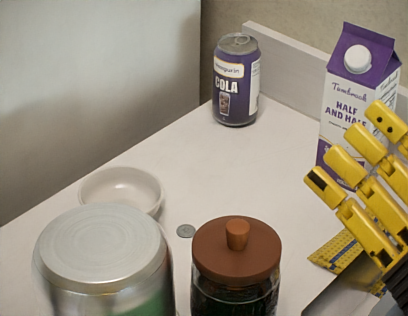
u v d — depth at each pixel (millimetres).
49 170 1131
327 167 1100
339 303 882
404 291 502
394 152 1154
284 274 976
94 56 1105
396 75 1033
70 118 1120
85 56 1092
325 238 1026
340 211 555
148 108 1240
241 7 1254
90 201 1050
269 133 1196
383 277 515
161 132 1193
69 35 1053
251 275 827
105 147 1201
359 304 940
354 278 890
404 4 1057
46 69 1048
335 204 553
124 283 782
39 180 1123
